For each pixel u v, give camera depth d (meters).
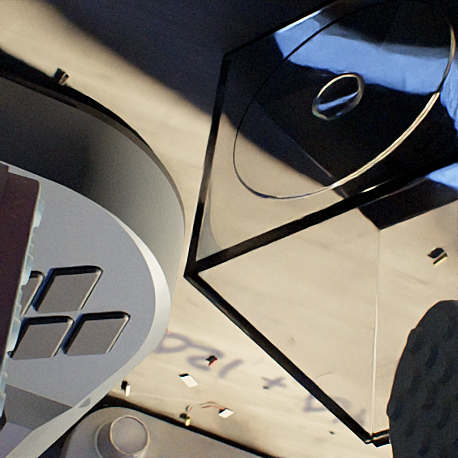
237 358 0.408
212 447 0.441
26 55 0.316
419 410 0.121
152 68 0.315
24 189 0.108
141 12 0.301
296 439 0.442
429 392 0.118
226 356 0.408
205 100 0.321
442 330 0.119
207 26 0.302
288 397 0.422
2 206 0.104
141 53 0.311
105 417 0.428
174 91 0.320
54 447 0.465
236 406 0.430
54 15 0.305
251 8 0.297
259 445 0.447
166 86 0.319
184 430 0.440
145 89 0.321
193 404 0.432
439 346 0.120
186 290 0.383
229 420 0.437
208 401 0.429
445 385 0.116
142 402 0.435
